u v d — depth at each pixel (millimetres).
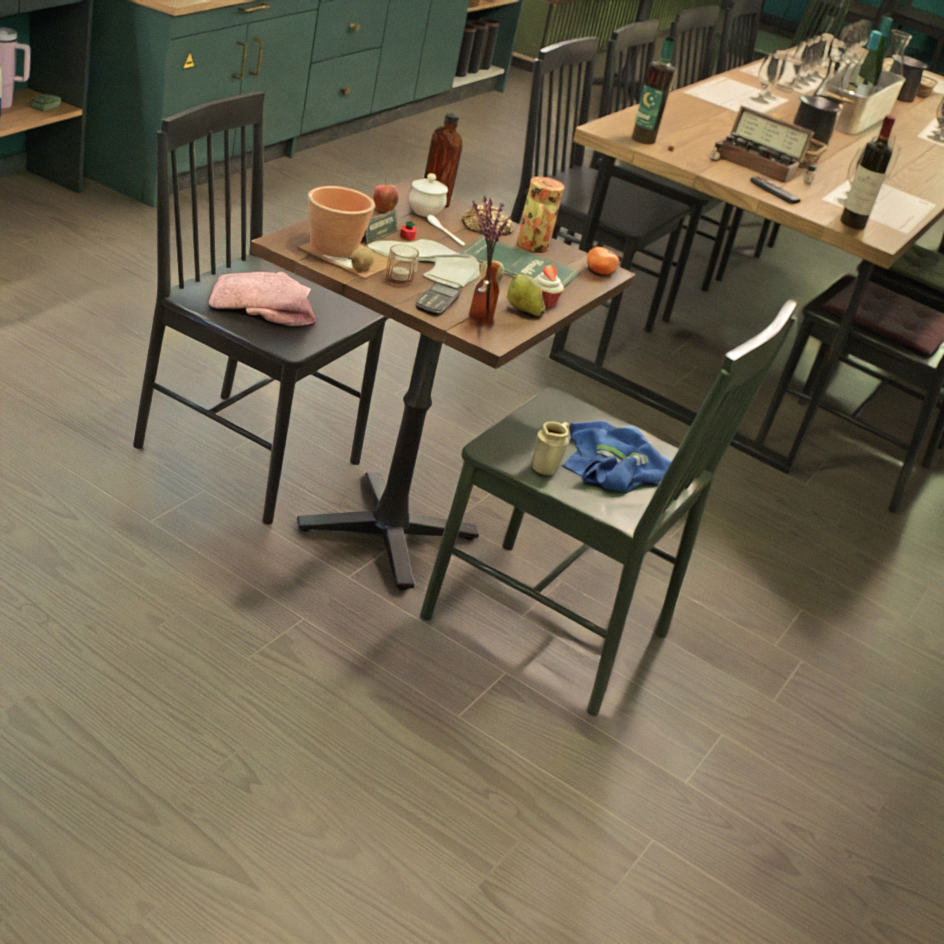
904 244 3165
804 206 3282
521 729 2721
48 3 4169
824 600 3176
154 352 3244
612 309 3929
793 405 3987
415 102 5807
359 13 5071
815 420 3925
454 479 3457
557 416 2863
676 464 2391
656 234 3923
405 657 2874
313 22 4878
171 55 4380
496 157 5507
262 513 3257
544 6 6426
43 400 3590
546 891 2380
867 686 2921
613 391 3931
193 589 2999
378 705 2746
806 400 3606
